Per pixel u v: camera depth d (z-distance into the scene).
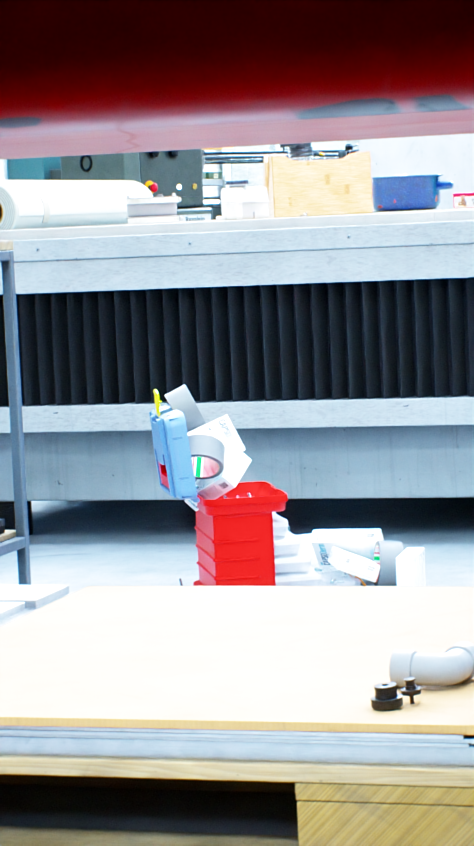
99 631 3.530
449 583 5.052
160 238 5.748
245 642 3.383
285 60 0.088
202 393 5.777
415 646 3.293
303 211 6.118
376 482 5.778
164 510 6.549
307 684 3.062
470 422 5.572
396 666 2.994
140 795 3.314
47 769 2.934
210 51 0.089
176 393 5.008
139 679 3.147
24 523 4.926
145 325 5.847
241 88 0.089
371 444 5.773
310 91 0.088
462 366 5.612
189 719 2.881
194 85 0.089
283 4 0.088
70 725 2.925
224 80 0.089
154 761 2.892
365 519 6.163
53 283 5.847
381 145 7.870
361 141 7.889
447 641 3.320
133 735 2.903
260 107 0.090
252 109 0.090
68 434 6.007
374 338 5.666
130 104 0.091
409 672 2.988
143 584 5.232
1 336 5.952
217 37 0.088
